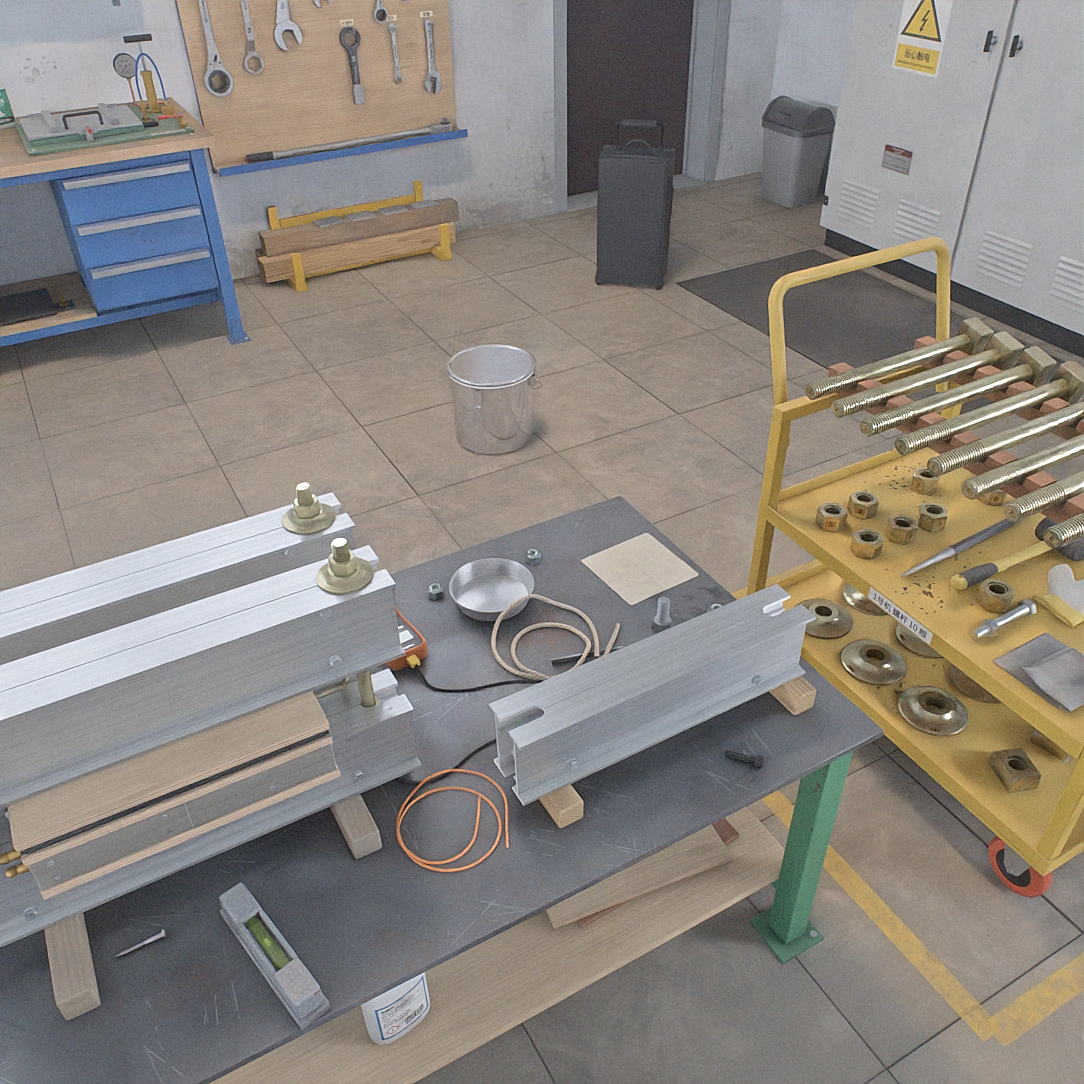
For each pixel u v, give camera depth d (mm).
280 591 1162
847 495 2198
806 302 4137
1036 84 3461
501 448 3196
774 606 1493
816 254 4578
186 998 1153
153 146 3390
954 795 1879
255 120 4141
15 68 3670
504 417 3130
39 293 3874
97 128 3420
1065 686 1691
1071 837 1790
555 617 1686
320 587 1165
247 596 1156
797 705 1478
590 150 5260
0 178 3217
